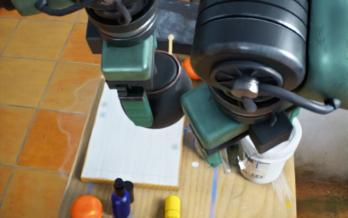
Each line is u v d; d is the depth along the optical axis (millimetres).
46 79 2153
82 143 955
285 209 864
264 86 263
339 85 262
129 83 471
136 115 536
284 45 240
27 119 1976
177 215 813
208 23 254
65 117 1995
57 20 2475
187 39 1199
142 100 490
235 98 303
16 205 1676
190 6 1236
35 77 2159
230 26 243
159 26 1189
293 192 892
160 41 1130
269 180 897
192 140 973
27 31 2401
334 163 1727
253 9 243
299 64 247
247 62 248
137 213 848
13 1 345
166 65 595
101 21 411
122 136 952
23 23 2450
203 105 374
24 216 1647
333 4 262
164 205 862
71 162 1833
